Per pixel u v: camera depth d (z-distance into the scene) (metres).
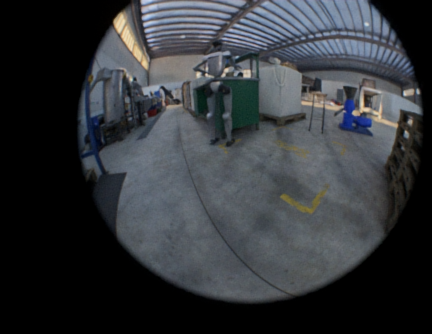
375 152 0.862
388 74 7.162
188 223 0.411
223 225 0.445
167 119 3.169
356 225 0.243
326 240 0.262
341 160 0.921
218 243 0.330
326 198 0.548
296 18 6.972
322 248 0.225
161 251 0.153
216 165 1.004
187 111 4.567
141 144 1.305
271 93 2.255
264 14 7.022
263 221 0.477
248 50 17.275
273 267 0.195
